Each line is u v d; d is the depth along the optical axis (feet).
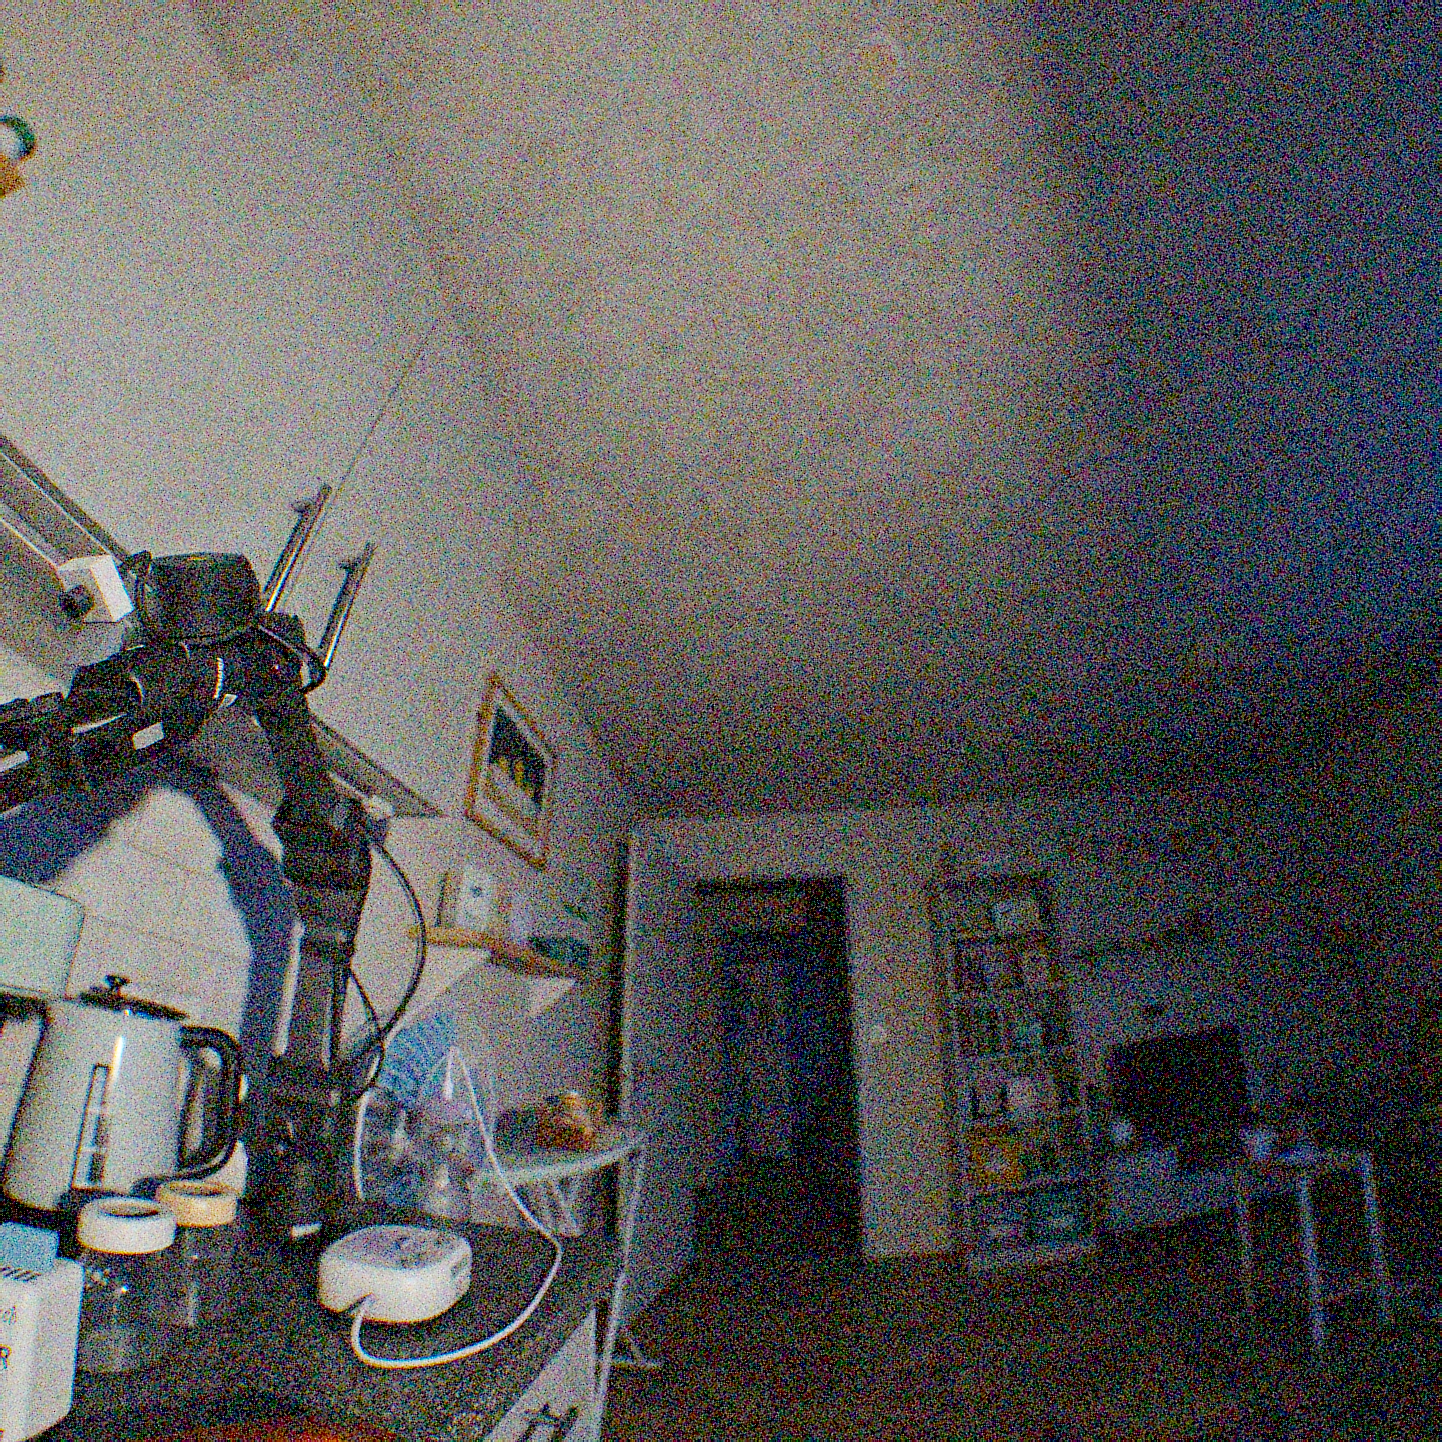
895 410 4.268
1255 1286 4.698
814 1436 3.694
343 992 1.913
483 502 3.340
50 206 0.823
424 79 2.229
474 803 5.129
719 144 2.672
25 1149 1.038
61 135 1.335
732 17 2.091
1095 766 10.079
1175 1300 4.951
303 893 1.918
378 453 2.316
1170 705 8.158
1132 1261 6.289
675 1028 9.234
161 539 1.305
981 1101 8.934
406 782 2.521
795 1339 5.554
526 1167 3.452
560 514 5.198
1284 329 3.217
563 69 2.279
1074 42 2.028
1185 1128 7.252
